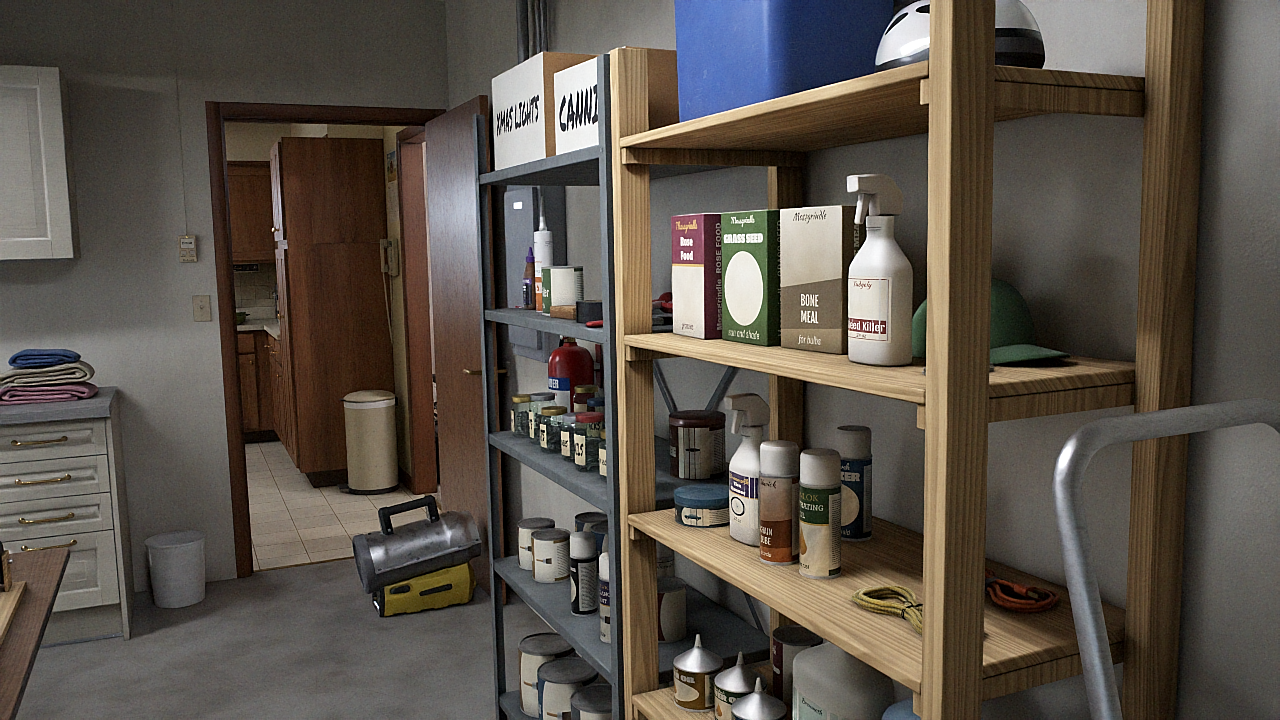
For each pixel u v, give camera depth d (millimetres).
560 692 2654
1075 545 818
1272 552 1248
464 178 4097
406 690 3324
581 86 2233
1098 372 1303
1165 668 1356
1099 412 1476
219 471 4433
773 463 1657
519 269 3549
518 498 4120
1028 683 1300
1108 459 1467
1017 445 1627
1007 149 1604
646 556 2037
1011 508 1648
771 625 2219
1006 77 1188
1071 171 1493
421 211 5821
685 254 1898
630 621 2035
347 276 6155
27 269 4048
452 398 4520
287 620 3974
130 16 4117
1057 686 1582
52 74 3739
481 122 2835
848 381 1315
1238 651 1298
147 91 4170
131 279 4213
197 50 4235
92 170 4113
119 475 3927
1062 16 1488
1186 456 1332
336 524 5360
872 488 1982
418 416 5928
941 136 1126
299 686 3367
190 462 4379
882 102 1353
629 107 1928
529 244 3432
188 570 4136
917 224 1811
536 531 2816
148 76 4166
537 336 3429
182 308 4307
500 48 3946
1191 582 1355
